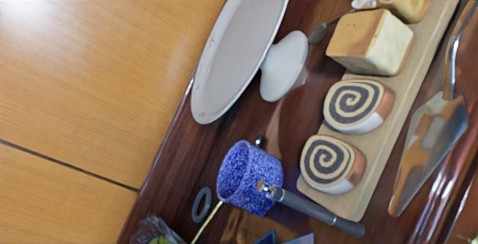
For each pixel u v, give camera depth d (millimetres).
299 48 624
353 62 425
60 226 764
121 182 794
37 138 723
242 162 590
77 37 720
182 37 792
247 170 505
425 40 394
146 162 806
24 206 734
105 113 760
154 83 786
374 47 387
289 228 489
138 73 771
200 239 697
